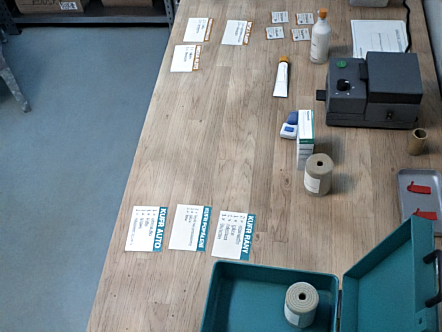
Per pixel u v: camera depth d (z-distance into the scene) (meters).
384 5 1.373
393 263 0.742
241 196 1.052
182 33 1.391
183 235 1.007
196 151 1.135
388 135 1.112
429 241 0.652
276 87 1.217
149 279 0.958
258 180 1.072
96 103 2.519
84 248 2.026
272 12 1.407
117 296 0.943
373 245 0.957
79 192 2.197
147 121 1.204
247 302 0.909
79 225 2.094
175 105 1.227
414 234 0.653
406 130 1.116
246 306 0.904
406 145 1.091
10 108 2.560
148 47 2.743
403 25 1.324
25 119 2.500
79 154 2.328
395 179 1.041
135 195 1.078
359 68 1.078
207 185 1.076
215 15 1.427
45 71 2.707
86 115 2.475
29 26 2.974
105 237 2.048
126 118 2.437
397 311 0.689
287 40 1.333
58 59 2.757
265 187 1.060
